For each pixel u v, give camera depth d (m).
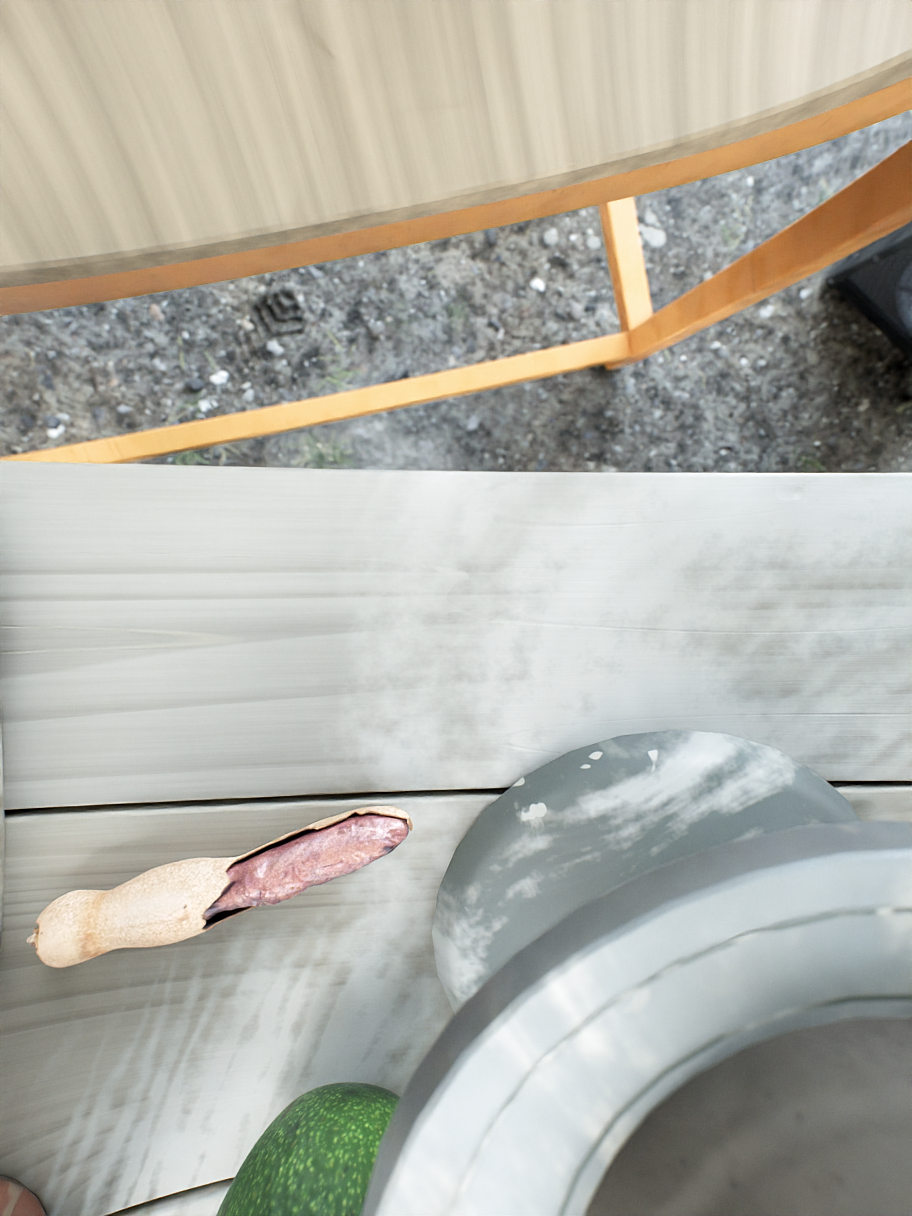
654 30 0.244
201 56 0.234
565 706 0.240
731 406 1.084
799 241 0.550
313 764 0.235
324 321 1.002
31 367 0.981
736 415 1.087
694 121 0.250
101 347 0.983
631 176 0.275
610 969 0.129
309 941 0.249
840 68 0.252
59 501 0.210
